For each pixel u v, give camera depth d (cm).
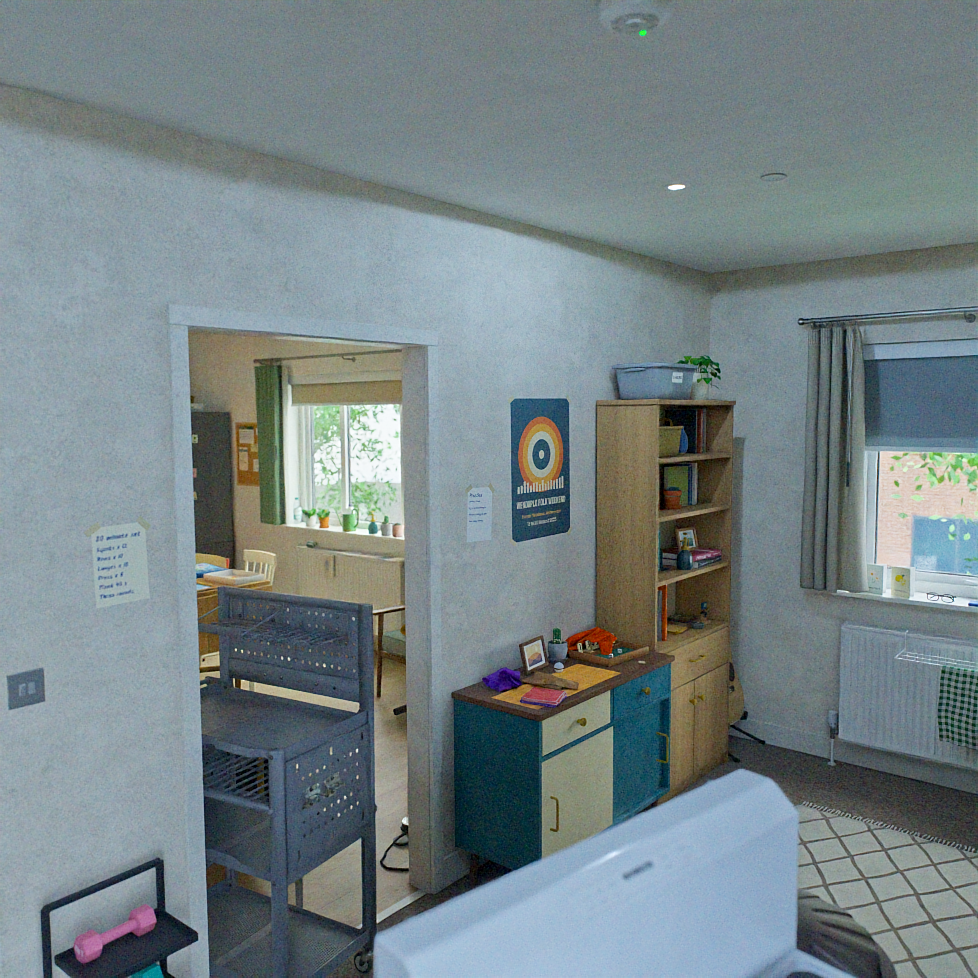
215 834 279.4
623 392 406.3
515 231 356.3
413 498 327.3
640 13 161.6
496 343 350.5
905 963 291.1
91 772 231.5
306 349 716.4
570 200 322.6
